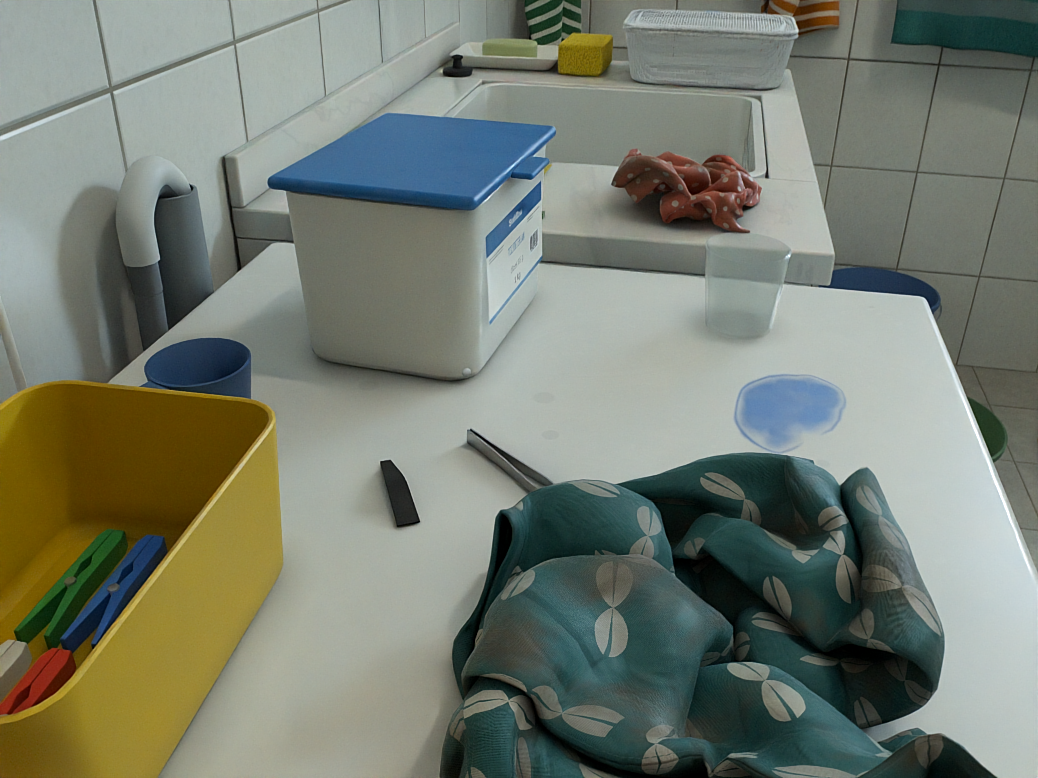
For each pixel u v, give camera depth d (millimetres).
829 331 683
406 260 572
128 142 715
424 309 586
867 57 2125
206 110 822
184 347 562
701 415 580
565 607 350
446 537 475
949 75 2108
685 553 427
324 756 359
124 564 434
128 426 444
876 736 368
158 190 682
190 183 809
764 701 320
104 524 471
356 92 1121
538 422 571
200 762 356
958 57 2086
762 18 1424
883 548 382
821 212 879
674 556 430
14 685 382
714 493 446
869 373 628
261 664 400
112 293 716
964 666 400
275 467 418
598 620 351
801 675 368
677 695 330
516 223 632
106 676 297
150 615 321
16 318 614
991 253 2284
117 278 720
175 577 336
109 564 442
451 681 393
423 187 552
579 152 1389
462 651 395
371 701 383
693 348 657
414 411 582
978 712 379
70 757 287
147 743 332
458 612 429
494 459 532
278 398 594
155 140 750
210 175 841
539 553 430
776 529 442
